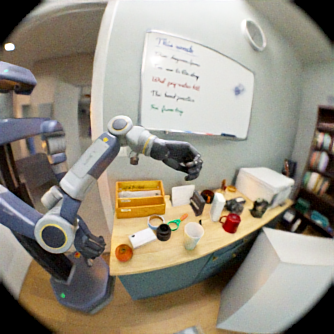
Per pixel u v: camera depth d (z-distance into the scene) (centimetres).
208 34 50.3
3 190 12.1
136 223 54.3
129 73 49.8
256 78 71.1
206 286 73.0
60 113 141.8
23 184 32.1
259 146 97.6
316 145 83.6
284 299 21.6
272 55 66.8
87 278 53.6
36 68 116.5
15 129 19.9
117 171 66.2
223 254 54.1
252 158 99.6
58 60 131.2
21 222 12.2
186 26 45.7
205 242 46.0
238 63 61.4
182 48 50.2
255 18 48.2
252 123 84.9
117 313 45.8
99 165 23.9
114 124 26.3
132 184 65.3
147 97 56.0
